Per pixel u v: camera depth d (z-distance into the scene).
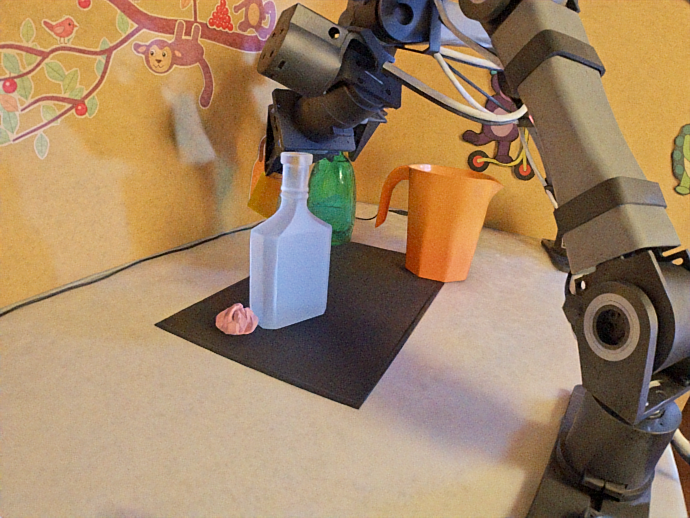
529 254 0.723
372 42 0.360
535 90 0.248
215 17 0.521
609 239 0.207
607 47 0.679
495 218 0.886
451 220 0.511
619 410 0.189
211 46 0.536
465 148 0.872
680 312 0.175
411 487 0.228
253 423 0.268
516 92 0.270
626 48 0.663
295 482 0.224
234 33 0.568
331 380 0.323
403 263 0.604
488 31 0.286
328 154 0.484
